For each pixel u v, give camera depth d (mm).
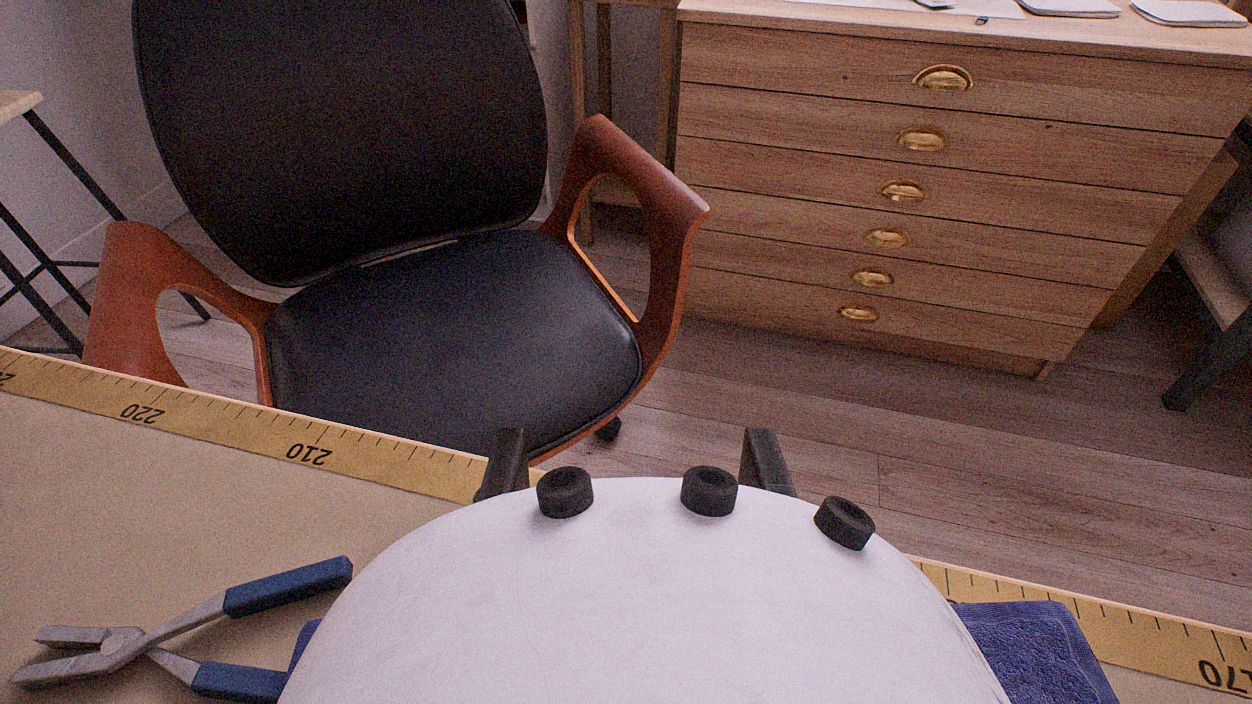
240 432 308
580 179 921
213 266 1864
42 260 1529
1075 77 1048
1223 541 1230
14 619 243
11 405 321
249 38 717
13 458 297
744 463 95
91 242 1797
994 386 1525
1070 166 1149
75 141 1721
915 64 1097
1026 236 1264
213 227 792
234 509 278
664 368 1566
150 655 229
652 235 769
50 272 1559
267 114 758
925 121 1159
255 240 825
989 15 1093
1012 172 1183
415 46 799
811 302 1522
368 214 895
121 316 587
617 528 55
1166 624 242
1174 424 1441
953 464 1360
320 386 729
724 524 57
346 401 718
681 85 1230
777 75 1170
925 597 58
